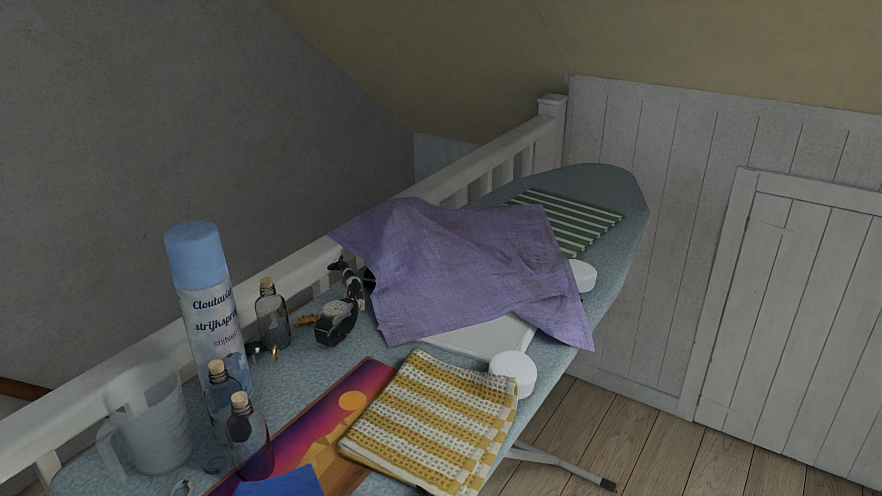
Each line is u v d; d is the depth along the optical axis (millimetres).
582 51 1476
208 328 622
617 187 1246
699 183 1553
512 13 1416
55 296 1583
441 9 1523
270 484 584
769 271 1529
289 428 652
